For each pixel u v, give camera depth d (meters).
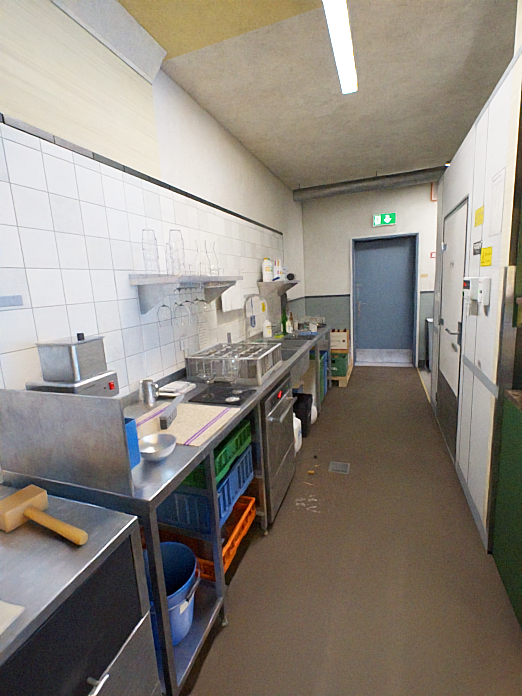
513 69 1.476
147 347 1.918
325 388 4.370
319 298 5.755
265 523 1.987
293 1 1.594
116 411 0.936
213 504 1.375
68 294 1.433
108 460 0.983
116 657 0.869
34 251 1.292
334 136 3.138
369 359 5.857
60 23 1.395
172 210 2.137
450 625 1.436
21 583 0.742
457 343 2.508
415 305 5.259
